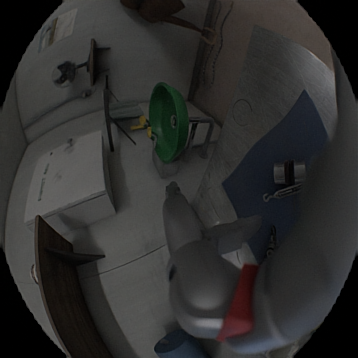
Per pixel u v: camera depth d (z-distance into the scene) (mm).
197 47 1024
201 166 724
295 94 107
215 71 1083
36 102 347
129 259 350
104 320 180
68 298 121
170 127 539
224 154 301
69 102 681
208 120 590
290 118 132
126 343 148
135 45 736
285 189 165
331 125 55
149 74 1034
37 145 492
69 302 115
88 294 216
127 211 459
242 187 272
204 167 725
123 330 181
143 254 375
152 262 365
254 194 243
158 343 151
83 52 477
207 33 907
